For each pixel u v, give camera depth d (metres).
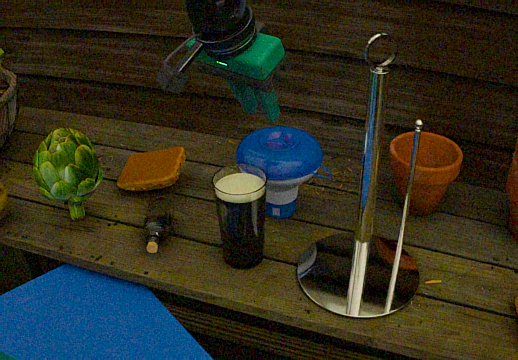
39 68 1.220
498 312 0.741
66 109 1.271
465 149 0.979
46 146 0.819
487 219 0.882
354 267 0.785
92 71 1.173
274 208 0.913
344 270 0.802
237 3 0.596
